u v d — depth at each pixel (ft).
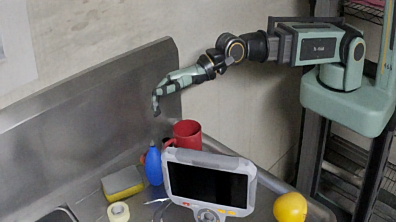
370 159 4.285
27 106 2.484
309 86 3.738
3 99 2.397
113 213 2.630
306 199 2.641
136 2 3.087
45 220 2.671
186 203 1.983
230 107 4.619
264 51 3.058
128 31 3.124
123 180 2.871
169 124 3.646
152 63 3.241
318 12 4.280
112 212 2.669
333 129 7.114
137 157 3.309
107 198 2.771
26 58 2.445
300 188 5.511
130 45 3.189
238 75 4.543
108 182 2.852
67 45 2.709
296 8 5.153
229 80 4.435
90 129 2.940
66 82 2.724
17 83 2.444
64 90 2.694
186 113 4.031
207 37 3.911
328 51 3.326
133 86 3.157
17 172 2.495
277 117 5.663
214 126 4.487
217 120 4.496
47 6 2.464
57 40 2.625
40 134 2.579
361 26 5.851
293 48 3.130
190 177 1.874
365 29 5.804
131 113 3.232
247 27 4.389
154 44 3.299
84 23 2.765
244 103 4.832
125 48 3.158
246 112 4.935
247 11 4.294
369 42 5.825
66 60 2.744
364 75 3.889
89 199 2.838
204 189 1.891
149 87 3.301
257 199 2.785
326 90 3.603
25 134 2.473
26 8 2.318
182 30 3.607
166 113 3.568
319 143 5.093
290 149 6.425
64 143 2.777
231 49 2.918
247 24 4.371
